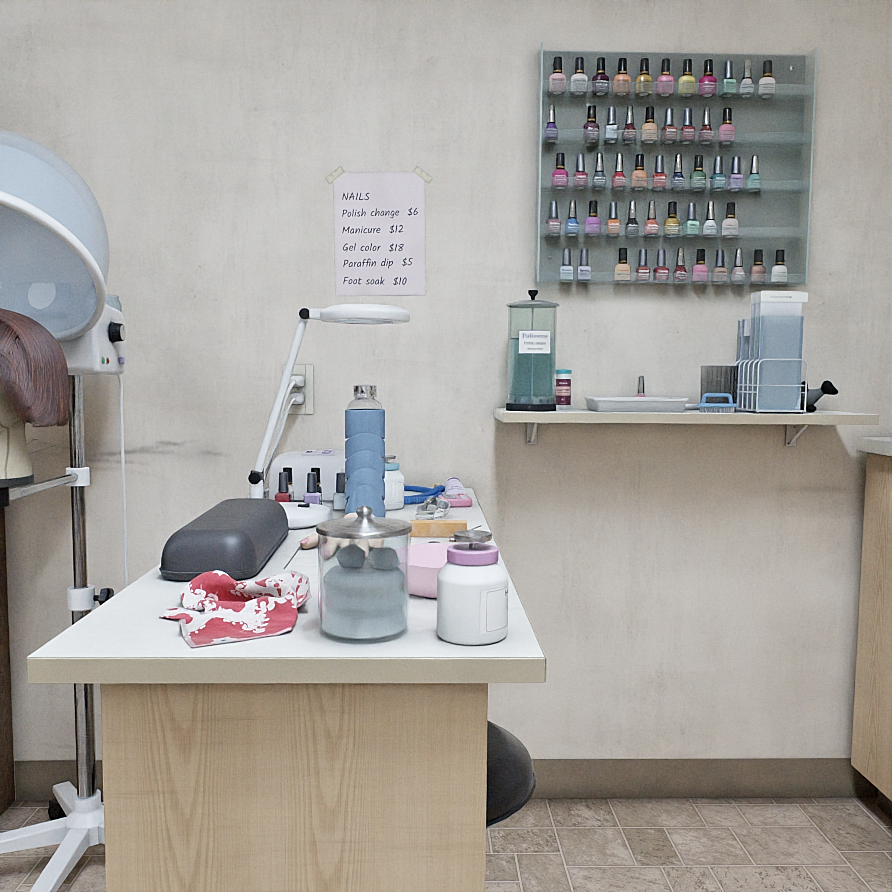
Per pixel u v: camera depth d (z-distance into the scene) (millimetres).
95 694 1996
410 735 822
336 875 832
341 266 1923
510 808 1121
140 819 822
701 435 1977
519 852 1809
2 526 1942
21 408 1274
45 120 1882
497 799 1106
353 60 1886
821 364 1970
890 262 1953
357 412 1450
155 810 822
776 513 1998
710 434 1978
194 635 828
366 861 832
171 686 812
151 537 1967
